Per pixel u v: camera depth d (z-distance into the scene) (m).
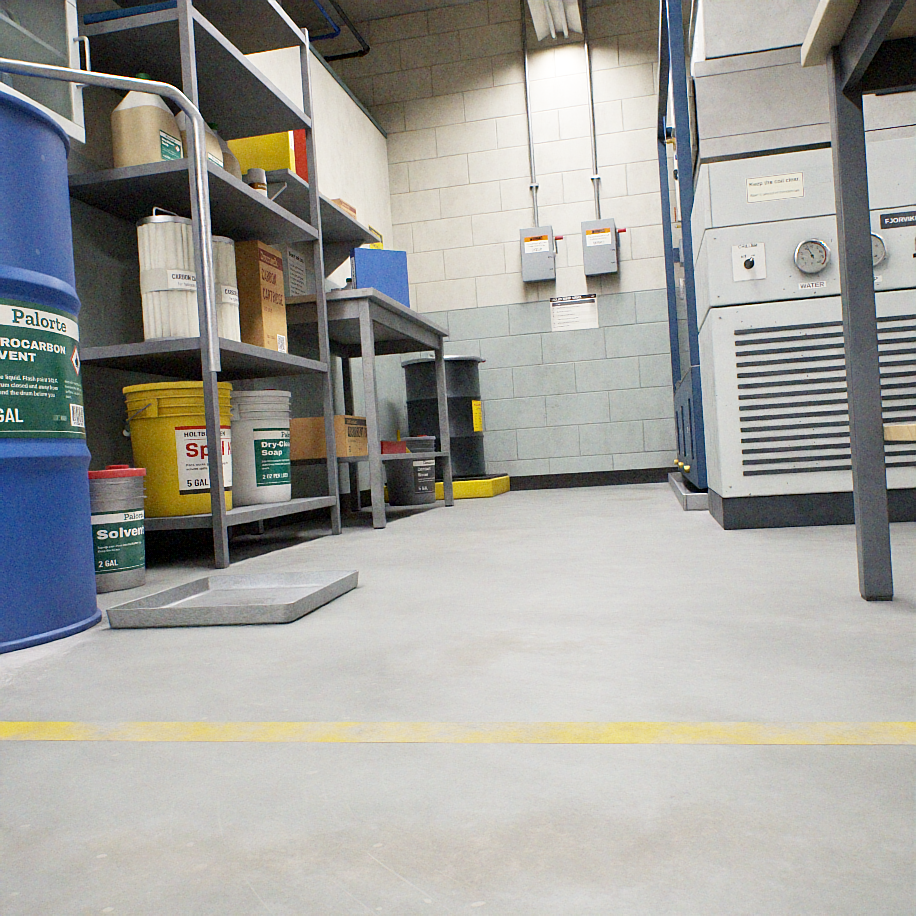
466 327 5.811
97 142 2.685
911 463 2.345
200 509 2.472
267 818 0.652
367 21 5.908
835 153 1.324
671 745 0.751
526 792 0.669
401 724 0.860
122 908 0.530
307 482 4.164
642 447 5.587
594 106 5.604
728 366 2.442
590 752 0.747
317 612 1.543
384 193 5.775
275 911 0.515
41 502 1.434
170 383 2.427
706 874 0.525
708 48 3.265
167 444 2.441
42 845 0.630
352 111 5.210
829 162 2.375
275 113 3.021
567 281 5.664
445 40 5.798
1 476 1.372
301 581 1.854
